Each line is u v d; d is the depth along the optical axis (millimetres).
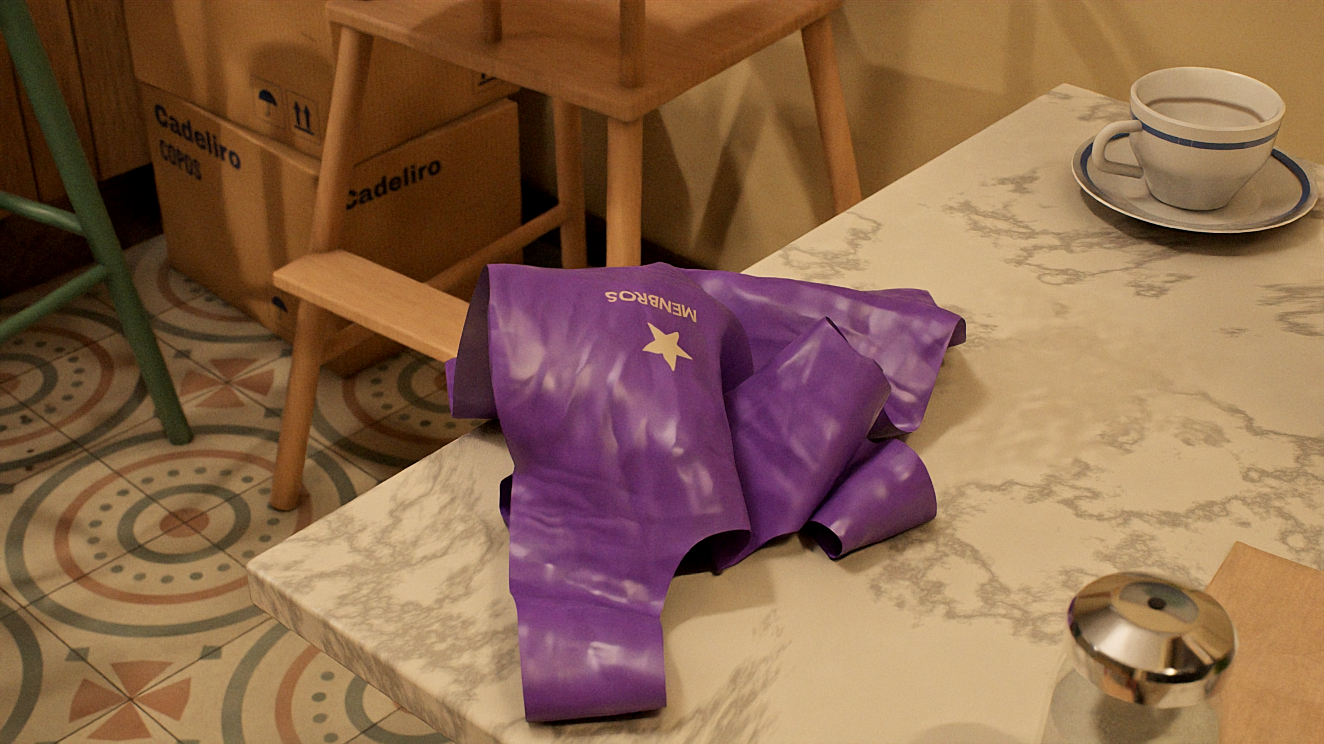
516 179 2362
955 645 774
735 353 874
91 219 1984
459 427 2202
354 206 2185
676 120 2307
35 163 2387
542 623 734
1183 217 1082
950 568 817
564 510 786
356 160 2158
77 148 1943
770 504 822
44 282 2482
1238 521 846
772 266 1041
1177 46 1771
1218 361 960
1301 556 825
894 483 817
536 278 805
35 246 2449
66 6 2332
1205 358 963
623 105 1597
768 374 840
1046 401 927
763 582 808
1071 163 1114
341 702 1805
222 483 2106
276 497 2051
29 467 2128
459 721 745
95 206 1980
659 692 721
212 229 2386
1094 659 582
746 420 839
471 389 880
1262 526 843
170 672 1840
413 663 763
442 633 779
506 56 1676
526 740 726
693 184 2333
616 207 1647
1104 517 848
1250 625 783
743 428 839
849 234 1073
